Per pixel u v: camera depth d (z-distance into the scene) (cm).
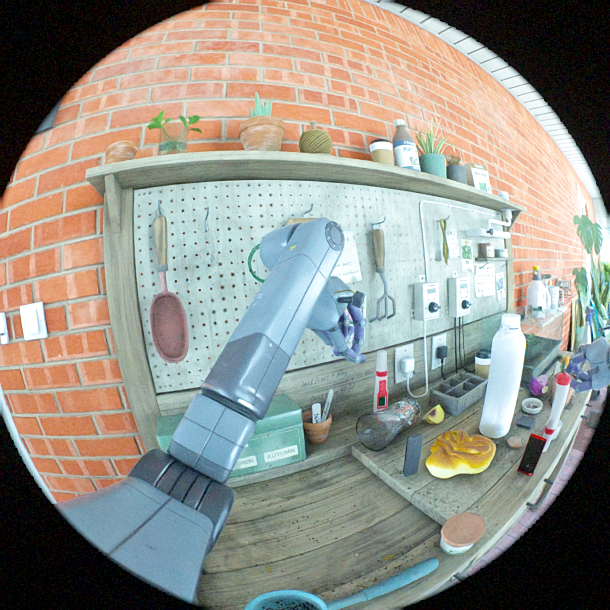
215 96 58.3
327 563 30.5
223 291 62.0
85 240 51.1
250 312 36.7
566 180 189.5
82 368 52.9
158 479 20.0
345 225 72.1
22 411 43.7
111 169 39.0
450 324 92.0
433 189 77.3
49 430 47.9
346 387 75.5
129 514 10.3
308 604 19.4
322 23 66.0
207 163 47.8
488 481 37.9
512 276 109.0
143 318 55.5
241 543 35.5
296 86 66.7
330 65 69.9
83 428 52.9
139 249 54.0
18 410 42.9
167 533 10.8
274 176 62.4
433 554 25.7
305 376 70.4
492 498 33.0
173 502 16.1
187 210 56.9
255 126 51.1
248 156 49.1
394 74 80.2
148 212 53.5
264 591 24.5
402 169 63.4
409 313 83.3
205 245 59.4
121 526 8.5
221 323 62.4
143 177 46.9
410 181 69.8
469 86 101.3
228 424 27.2
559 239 160.5
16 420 42.2
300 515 43.1
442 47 93.0
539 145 147.2
